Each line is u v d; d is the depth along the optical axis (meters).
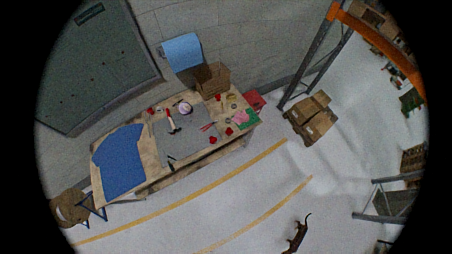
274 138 2.035
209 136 1.074
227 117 1.165
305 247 1.245
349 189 1.613
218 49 1.084
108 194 0.766
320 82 2.810
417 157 1.275
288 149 1.954
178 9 0.600
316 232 1.340
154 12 0.533
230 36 1.014
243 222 1.459
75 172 1.016
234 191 1.652
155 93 1.102
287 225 1.426
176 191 1.607
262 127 2.120
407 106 2.698
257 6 0.825
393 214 1.059
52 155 0.607
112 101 0.813
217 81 1.092
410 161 1.479
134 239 1.194
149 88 1.013
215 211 1.517
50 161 0.609
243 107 1.222
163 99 1.228
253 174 1.768
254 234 1.380
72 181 1.060
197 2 0.616
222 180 1.716
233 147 1.710
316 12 1.093
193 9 0.650
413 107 2.230
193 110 1.189
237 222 1.457
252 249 1.278
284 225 1.428
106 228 1.172
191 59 0.797
